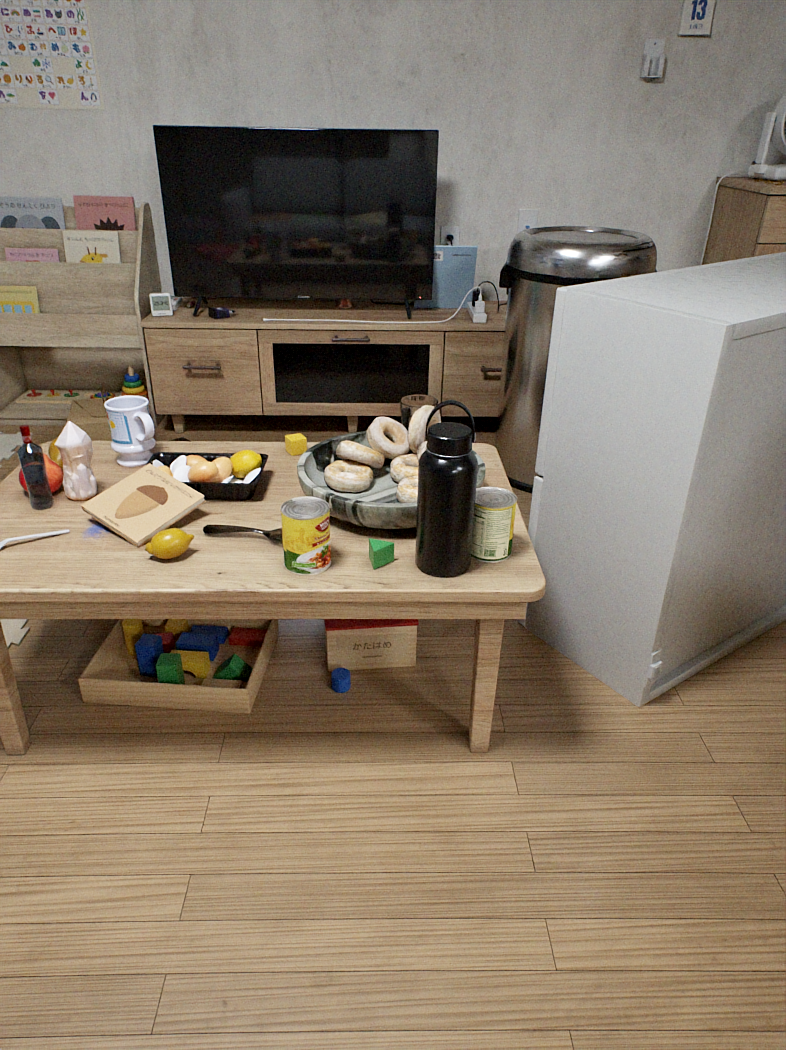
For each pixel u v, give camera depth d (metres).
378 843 1.222
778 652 1.675
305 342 2.565
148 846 1.214
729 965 1.058
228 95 2.586
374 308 2.750
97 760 1.372
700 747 1.419
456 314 2.682
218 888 1.149
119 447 1.516
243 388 2.640
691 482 1.274
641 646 1.461
